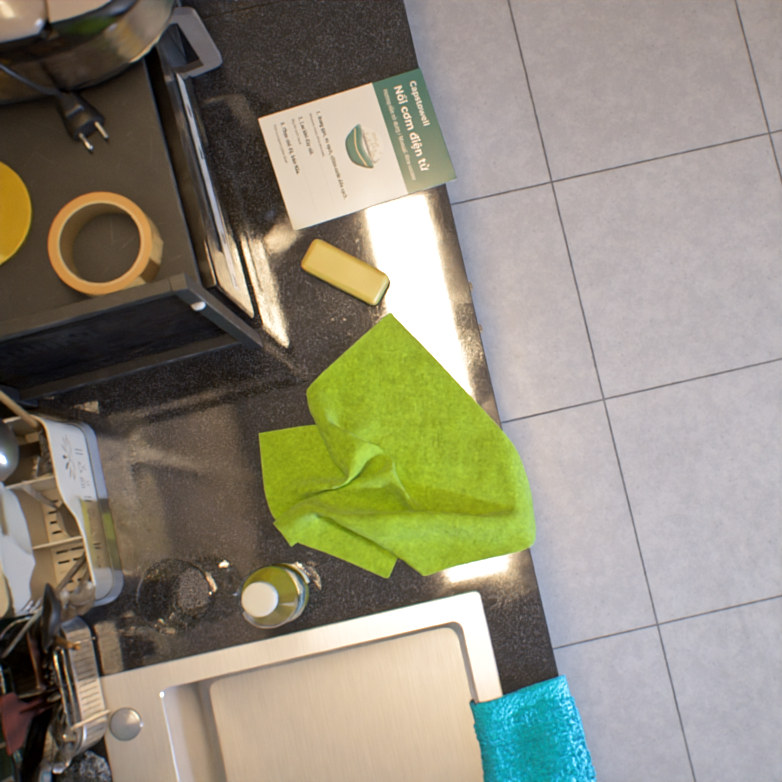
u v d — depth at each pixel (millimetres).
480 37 2854
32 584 1753
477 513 1891
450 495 1894
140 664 1873
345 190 1940
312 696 2072
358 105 1953
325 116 1952
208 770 2011
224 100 1958
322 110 1953
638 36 2854
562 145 2829
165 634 1878
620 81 2844
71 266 1520
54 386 1839
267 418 1909
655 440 2763
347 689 2073
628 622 2725
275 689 2073
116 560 1876
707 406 2771
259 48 1966
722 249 2805
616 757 2697
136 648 1876
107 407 1911
